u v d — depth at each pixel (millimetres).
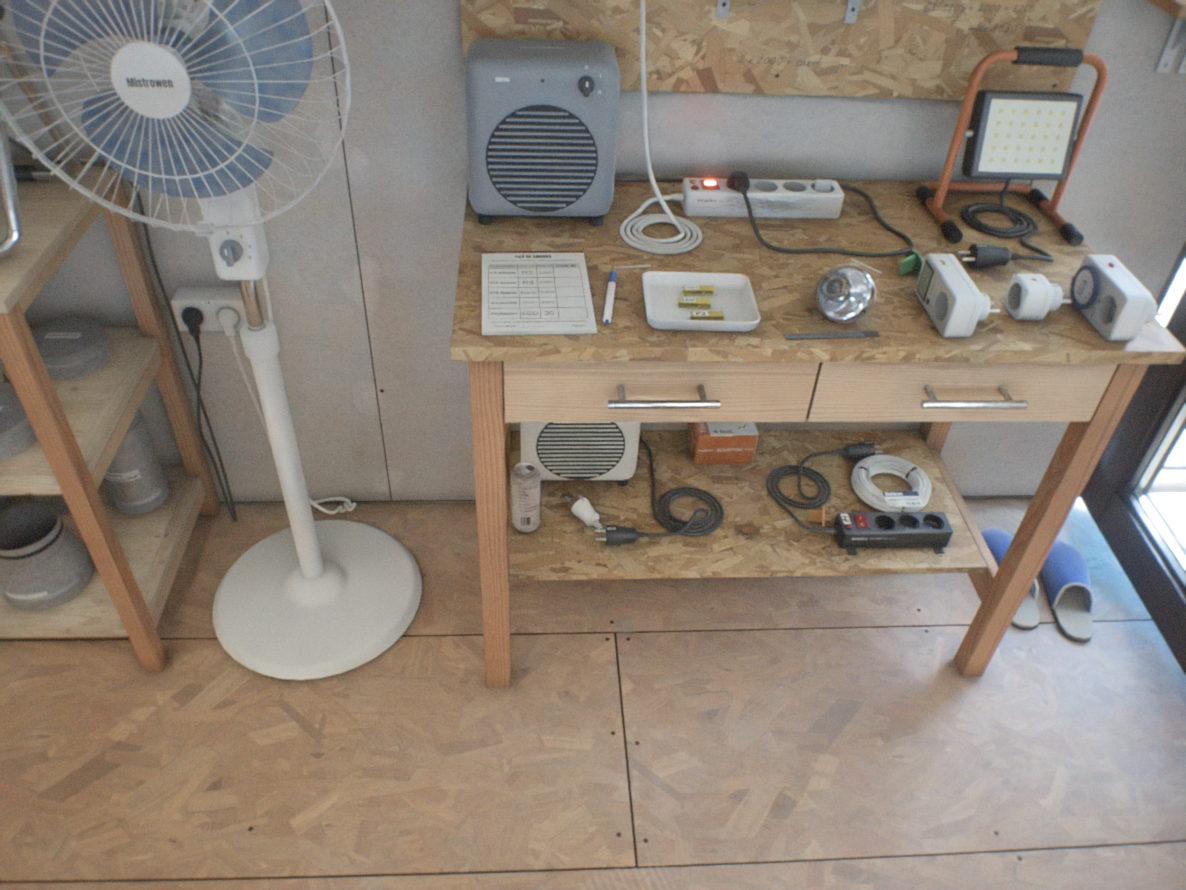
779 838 1496
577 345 1173
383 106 1472
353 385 1832
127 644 1730
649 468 1814
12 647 1712
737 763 1596
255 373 1454
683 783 1564
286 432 1536
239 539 1946
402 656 1738
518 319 1202
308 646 1704
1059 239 1457
